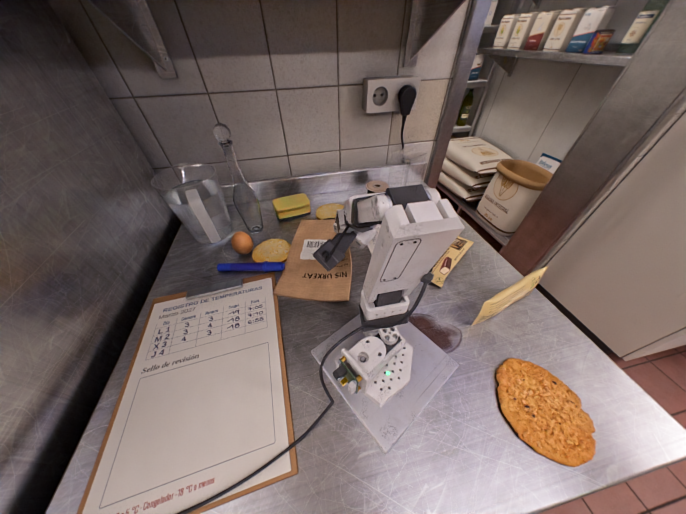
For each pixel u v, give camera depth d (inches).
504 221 64.18
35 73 12.96
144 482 9.95
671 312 37.31
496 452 10.56
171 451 10.66
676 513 32.69
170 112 20.50
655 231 37.47
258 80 20.32
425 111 25.20
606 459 10.35
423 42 19.28
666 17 30.97
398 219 6.01
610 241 43.06
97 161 15.96
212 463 10.33
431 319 15.42
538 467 10.19
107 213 16.02
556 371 12.97
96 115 16.58
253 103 21.37
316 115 23.14
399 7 19.14
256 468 10.18
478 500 9.51
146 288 18.48
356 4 18.46
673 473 35.54
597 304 46.67
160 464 10.35
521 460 10.35
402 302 10.80
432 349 13.57
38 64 13.22
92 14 16.06
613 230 42.39
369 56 20.87
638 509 32.96
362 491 9.74
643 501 33.50
